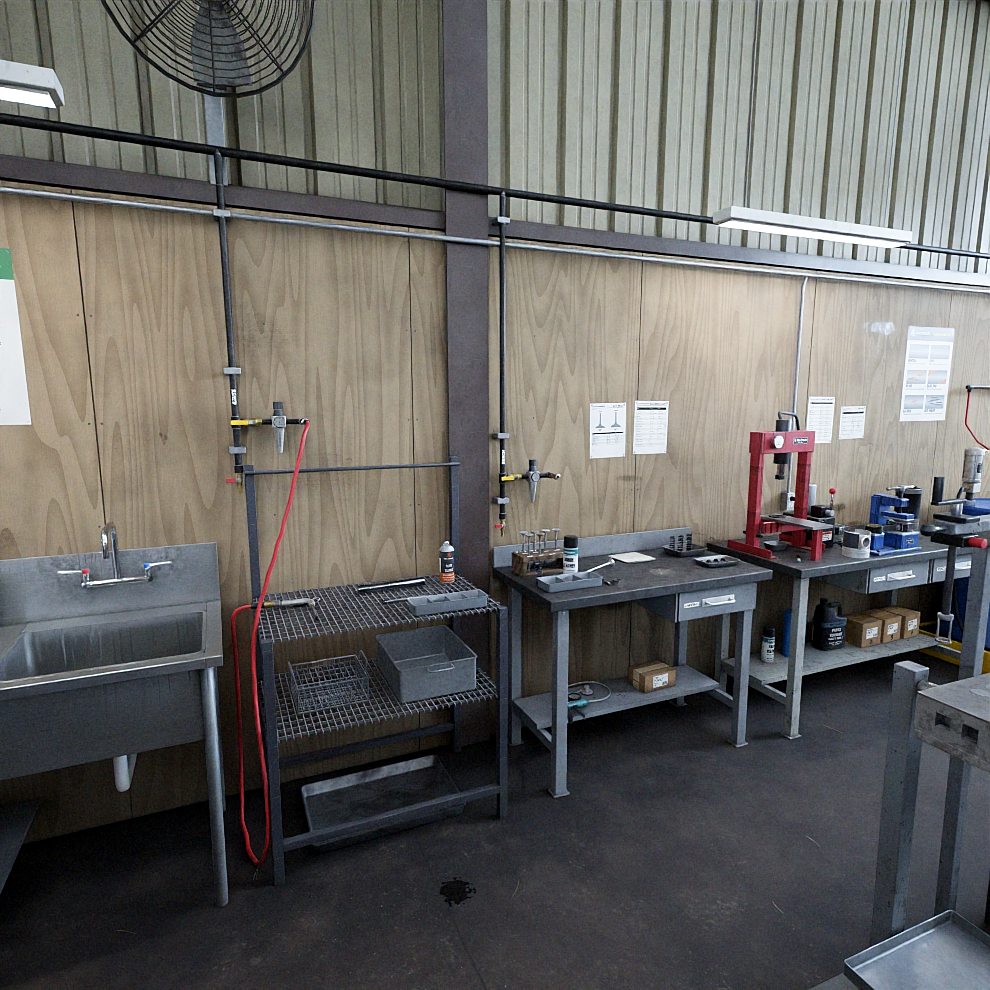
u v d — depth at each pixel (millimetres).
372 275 2728
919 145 4198
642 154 3397
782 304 3662
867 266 3886
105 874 2357
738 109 3595
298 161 2494
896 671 1794
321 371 2699
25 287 2263
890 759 1829
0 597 2324
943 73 4185
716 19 3464
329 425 2743
